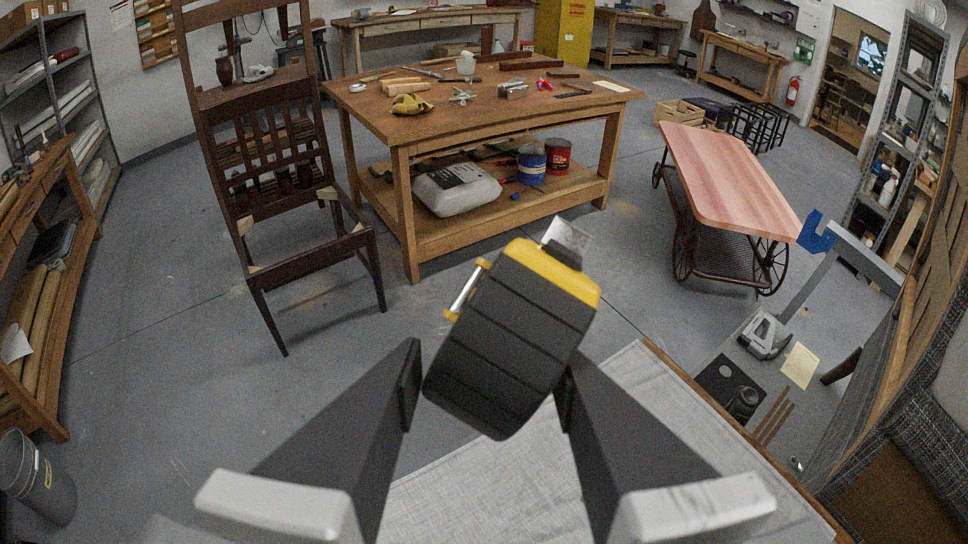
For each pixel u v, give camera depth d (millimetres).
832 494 401
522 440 460
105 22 2031
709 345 1656
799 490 377
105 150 2748
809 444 814
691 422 470
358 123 3427
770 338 1066
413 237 1738
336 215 1860
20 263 1474
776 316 1786
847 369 863
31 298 1171
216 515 55
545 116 1744
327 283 1896
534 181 2172
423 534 371
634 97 1899
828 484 408
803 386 956
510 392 116
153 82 2753
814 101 4271
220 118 1330
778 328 1131
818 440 817
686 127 2393
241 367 1504
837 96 5831
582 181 2251
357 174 2242
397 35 4005
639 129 3519
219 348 1565
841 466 394
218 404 1360
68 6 1566
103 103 2484
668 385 515
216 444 1232
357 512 70
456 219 1933
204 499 56
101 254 2034
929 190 1346
